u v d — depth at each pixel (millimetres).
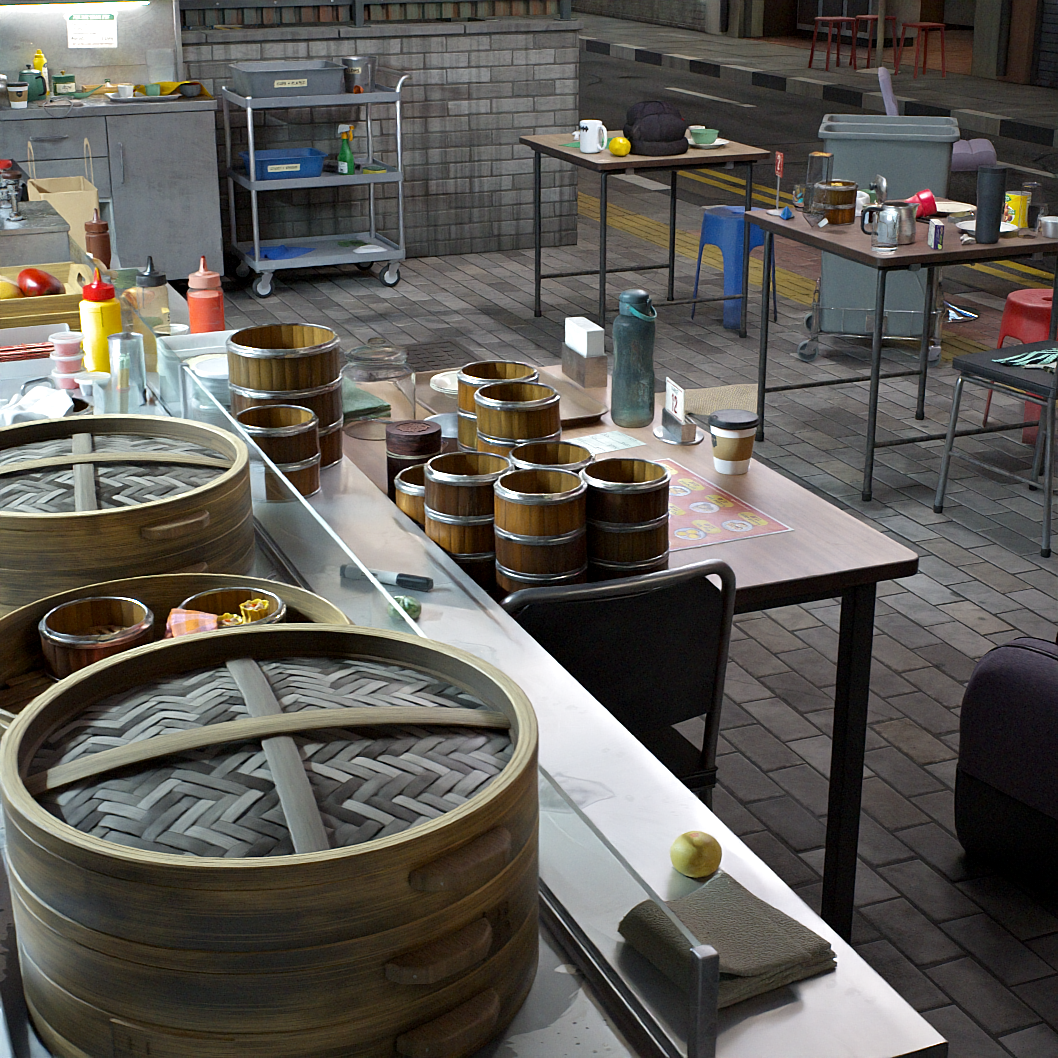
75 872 1323
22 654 2092
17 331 3453
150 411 3159
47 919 1368
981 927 3122
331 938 1312
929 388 6437
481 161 8615
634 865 1704
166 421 2591
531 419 2662
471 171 8607
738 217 7166
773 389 5785
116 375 3167
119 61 7743
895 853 3363
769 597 2607
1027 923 3134
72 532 2206
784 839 3414
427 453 2833
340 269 8404
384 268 7986
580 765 1897
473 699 1600
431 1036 1361
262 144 8173
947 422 6034
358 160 8223
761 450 5736
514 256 8689
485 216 8712
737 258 7201
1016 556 4840
